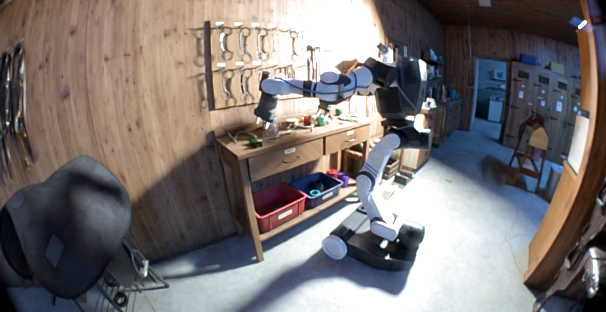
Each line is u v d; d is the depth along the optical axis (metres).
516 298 0.527
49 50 0.446
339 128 1.484
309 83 0.807
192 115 1.227
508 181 1.932
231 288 1.099
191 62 1.133
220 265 1.286
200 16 1.071
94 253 0.411
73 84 0.651
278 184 1.720
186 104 1.184
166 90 1.078
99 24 0.659
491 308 0.592
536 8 1.146
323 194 1.654
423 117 2.250
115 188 0.759
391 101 0.992
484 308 0.624
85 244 0.391
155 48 0.958
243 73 1.361
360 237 1.346
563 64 1.522
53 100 0.562
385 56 1.050
